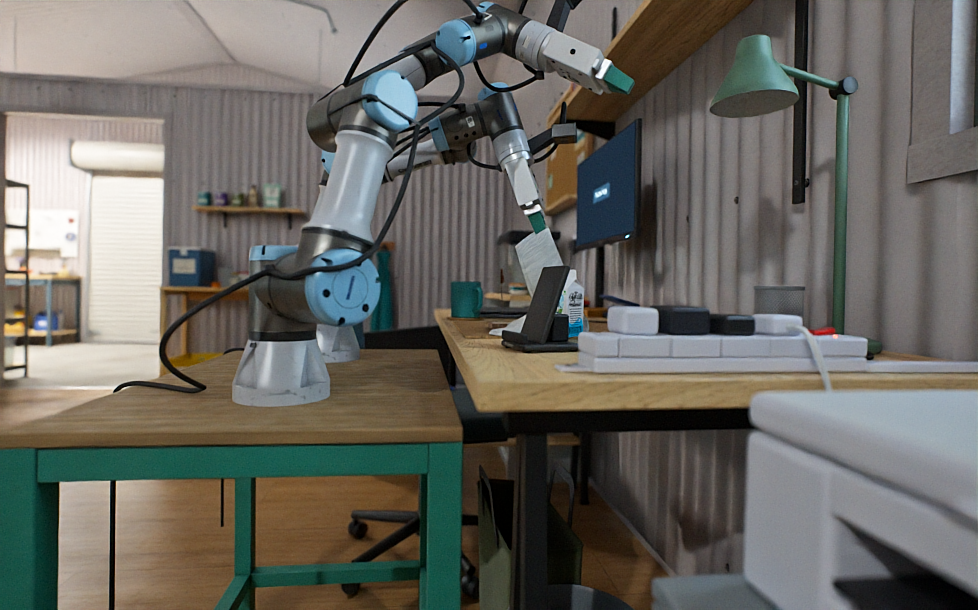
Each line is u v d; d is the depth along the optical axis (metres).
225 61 6.965
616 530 1.751
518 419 0.542
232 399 0.673
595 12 2.218
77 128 6.817
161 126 6.935
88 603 1.297
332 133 0.690
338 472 0.550
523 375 0.501
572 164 2.455
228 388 0.751
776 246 1.075
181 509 1.848
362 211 0.619
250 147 4.023
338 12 4.981
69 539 1.617
